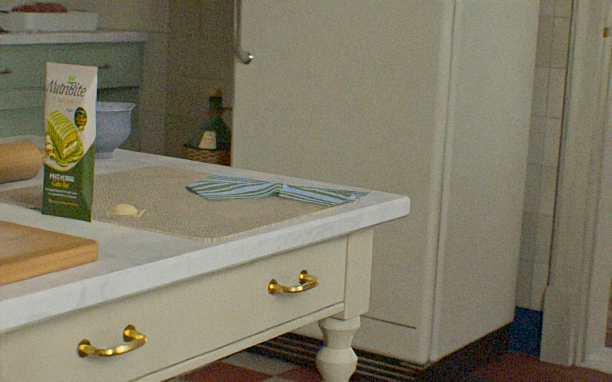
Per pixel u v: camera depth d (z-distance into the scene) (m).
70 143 1.396
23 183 1.645
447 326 3.175
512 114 3.343
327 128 3.167
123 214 1.436
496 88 3.227
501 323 3.488
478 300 3.324
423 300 3.065
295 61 3.199
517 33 3.294
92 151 1.398
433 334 3.135
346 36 3.099
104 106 1.947
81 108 1.381
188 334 1.369
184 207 1.514
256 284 1.472
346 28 3.096
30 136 2.101
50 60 3.980
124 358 1.279
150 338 1.311
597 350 3.728
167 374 1.346
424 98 2.990
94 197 1.550
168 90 4.341
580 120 3.454
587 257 3.525
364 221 1.590
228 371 3.361
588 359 3.628
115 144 1.883
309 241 1.480
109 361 1.259
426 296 3.062
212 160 3.518
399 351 3.123
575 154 3.474
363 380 3.342
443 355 3.182
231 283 1.426
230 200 1.577
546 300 3.564
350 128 3.126
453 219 3.113
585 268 3.523
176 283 1.337
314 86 3.174
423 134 3.004
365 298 1.704
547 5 3.480
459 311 3.226
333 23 3.116
